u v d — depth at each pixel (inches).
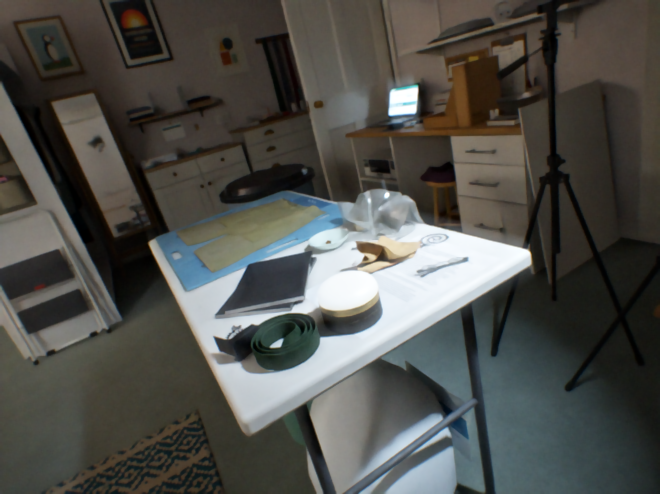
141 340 95.40
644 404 49.22
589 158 78.11
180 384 75.74
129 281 135.75
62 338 102.58
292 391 23.11
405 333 26.35
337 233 42.81
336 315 26.21
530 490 43.24
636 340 58.81
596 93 77.12
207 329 31.85
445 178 89.95
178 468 57.47
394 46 122.25
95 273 102.99
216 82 157.70
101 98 140.66
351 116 124.14
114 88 141.87
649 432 45.90
